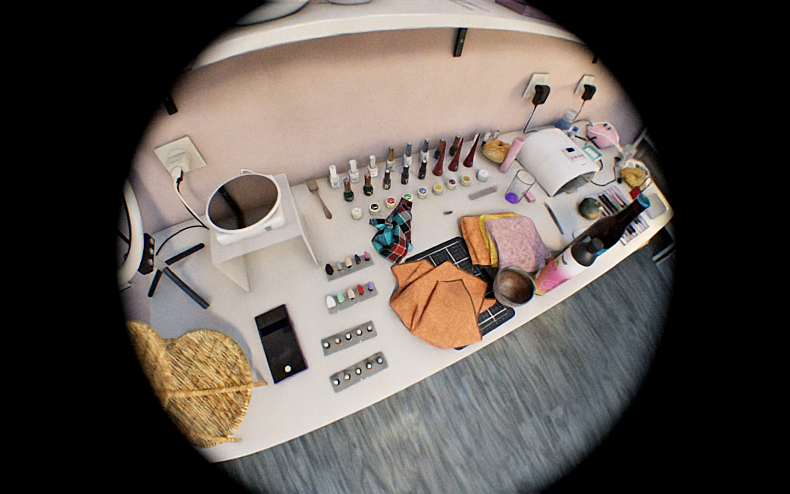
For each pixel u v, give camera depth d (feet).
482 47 1.856
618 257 2.157
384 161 2.535
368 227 2.109
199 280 1.765
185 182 1.743
